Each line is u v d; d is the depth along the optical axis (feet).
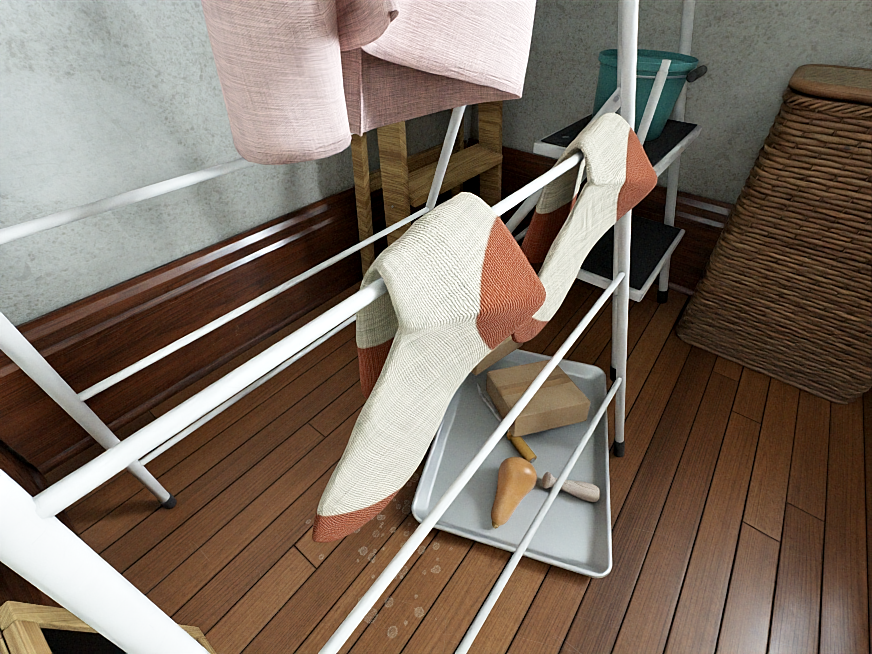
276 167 2.861
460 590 2.009
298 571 2.058
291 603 1.954
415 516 2.191
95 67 1.914
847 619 1.949
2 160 1.804
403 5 0.904
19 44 1.702
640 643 1.864
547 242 1.609
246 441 2.615
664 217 3.685
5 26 1.653
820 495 2.413
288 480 2.420
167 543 2.145
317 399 2.875
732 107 3.060
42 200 1.965
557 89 3.746
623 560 2.126
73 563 0.460
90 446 2.561
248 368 0.590
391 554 2.126
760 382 3.076
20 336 1.035
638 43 3.209
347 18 0.819
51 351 2.196
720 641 1.875
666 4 2.991
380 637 1.862
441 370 0.934
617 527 2.252
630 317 3.627
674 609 1.967
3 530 0.407
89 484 0.465
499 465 2.515
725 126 3.142
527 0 1.001
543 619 1.926
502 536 2.200
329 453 2.559
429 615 1.929
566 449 2.608
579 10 3.335
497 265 0.882
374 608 1.946
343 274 3.781
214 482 2.402
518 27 1.013
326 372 3.068
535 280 0.941
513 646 1.847
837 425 2.793
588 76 3.539
